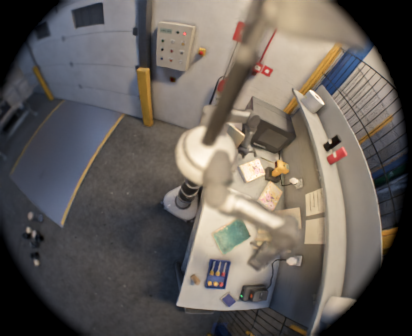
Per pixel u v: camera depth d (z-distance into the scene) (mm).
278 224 308
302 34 98
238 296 563
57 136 1678
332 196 431
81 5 556
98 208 1420
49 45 902
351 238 318
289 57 921
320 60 790
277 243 298
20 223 866
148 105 1743
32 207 1070
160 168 1859
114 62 1299
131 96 1787
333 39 85
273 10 108
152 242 1402
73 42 971
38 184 1248
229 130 903
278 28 124
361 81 669
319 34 88
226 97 282
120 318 809
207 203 408
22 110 1660
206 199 413
